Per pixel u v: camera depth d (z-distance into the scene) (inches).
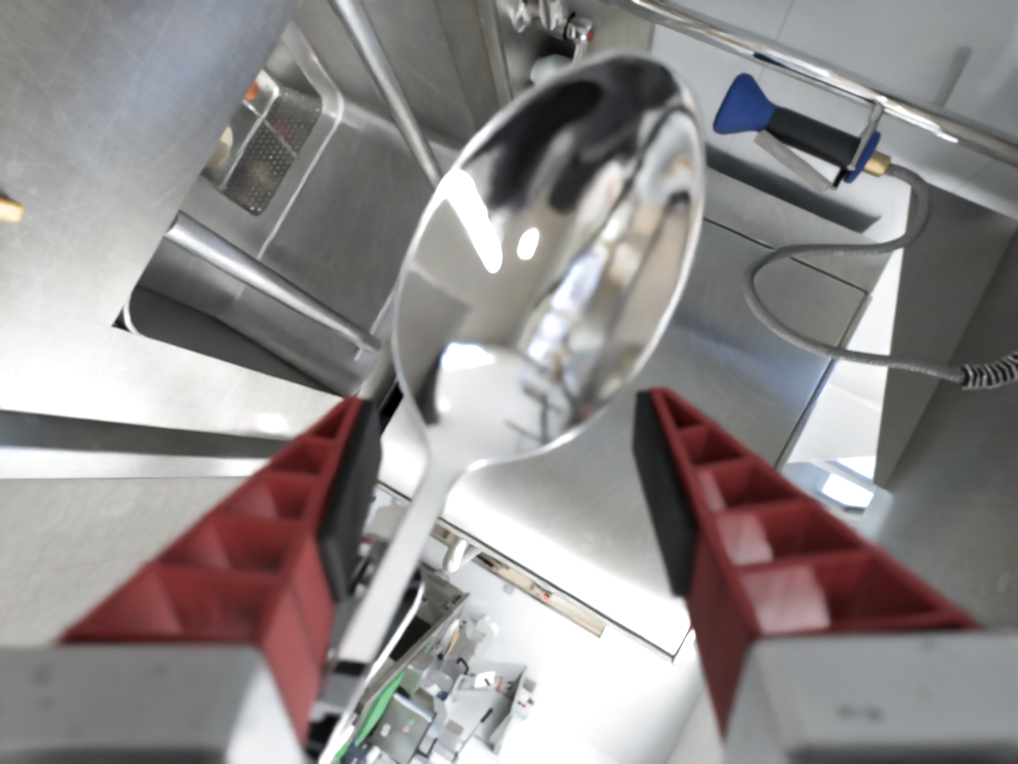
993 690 2.02
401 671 132.71
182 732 2.05
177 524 95.71
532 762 185.18
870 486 122.49
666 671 219.54
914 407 32.23
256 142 33.24
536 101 3.61
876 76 29.53
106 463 19.04
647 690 219.64
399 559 3.60
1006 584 20.28
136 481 81.79
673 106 3.56
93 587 84.44
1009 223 32.68
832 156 25.28
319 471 3.83
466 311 4.07
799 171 25.67
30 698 2.18
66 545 75.63
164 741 2.03
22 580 71.78
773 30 30.18
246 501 3.35
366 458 3.87
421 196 38.47
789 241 39.78
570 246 4.02
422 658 144.49
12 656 2.33
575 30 31.00
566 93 3.60
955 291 32.65
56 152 14.30
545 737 206.16
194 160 17.99
